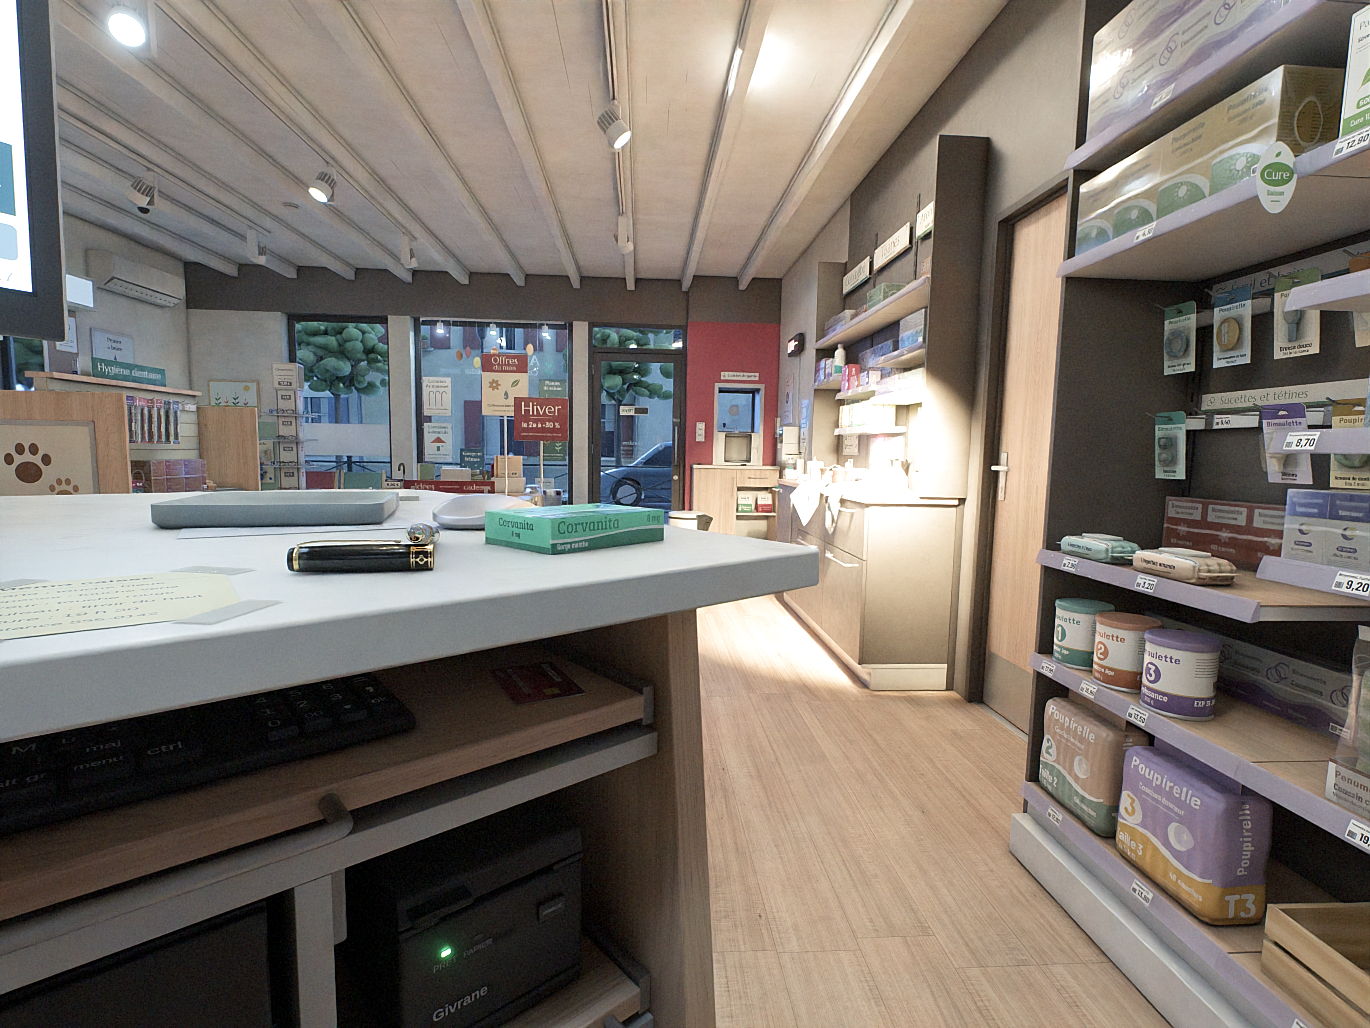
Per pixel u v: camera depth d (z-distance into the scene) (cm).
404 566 33.3
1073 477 173.8
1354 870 132.5
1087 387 171.6
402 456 709.3
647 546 43.8
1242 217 125.0
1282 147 103.3
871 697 297.8
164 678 21.4
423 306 695.3
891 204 391.9
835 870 173.4
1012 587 270.7
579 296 705.1
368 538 45.2
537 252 621.3
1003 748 248.0
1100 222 155.1
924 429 292.7
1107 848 151.1
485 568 34.7
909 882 169.1
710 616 439.6
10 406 291.5
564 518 40.0
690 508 723.6
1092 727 157.6
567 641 60.8
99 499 71.8
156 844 30.9
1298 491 107.8
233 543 41.9
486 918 46.7
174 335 662.6
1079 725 161.5
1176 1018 125.9
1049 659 173.3
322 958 36.3
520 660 57.5
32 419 292.6
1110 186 152.0
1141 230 140.0
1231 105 121.1
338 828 32.8
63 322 45.2
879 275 402.1
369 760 38.7
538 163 417.5
